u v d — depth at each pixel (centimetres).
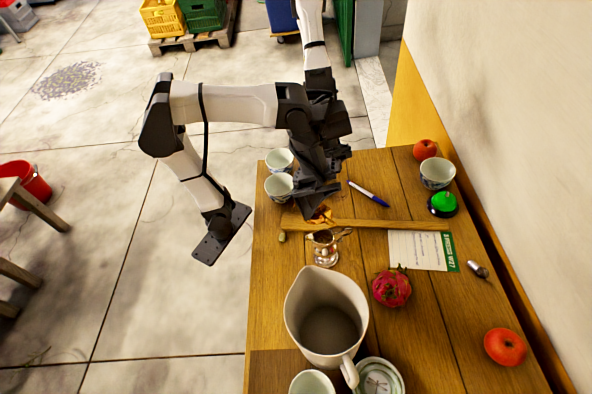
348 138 227.6
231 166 226.3
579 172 53.7
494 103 75.4
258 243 86.8
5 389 156.1
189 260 184.4
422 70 119.4
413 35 126.3
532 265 67.3
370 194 90.3
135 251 193.2
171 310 167.7
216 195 74.6
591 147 51.2
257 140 239.3
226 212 78.2
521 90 65.9
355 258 80.4
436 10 103.5
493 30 73.9
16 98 320.7
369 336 69.2
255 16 365.6
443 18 98.8
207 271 178.5
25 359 163.2
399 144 158.0
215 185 72.3
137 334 162.6
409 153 99.2
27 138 278.0
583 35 51.2
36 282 185.6
